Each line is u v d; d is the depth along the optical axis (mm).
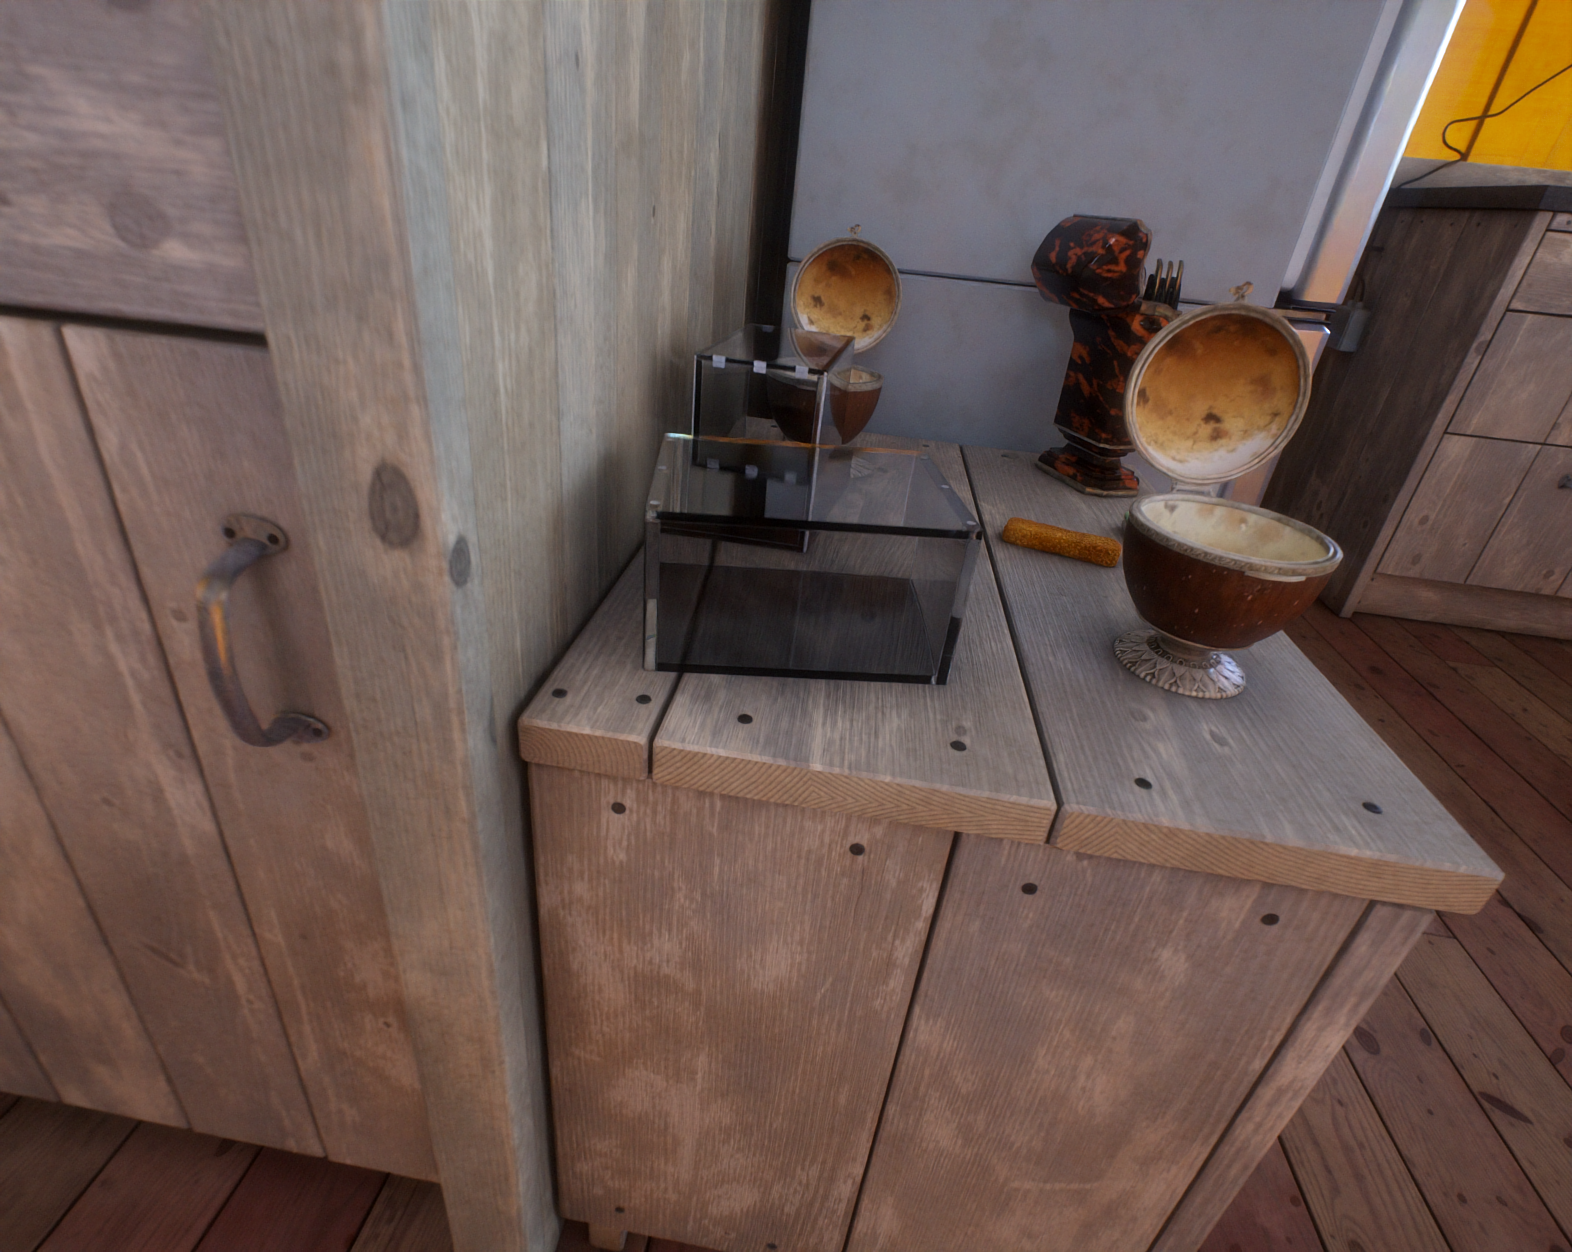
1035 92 771
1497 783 1350
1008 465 840
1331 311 824
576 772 405
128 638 399
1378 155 755
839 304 799
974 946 422
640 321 515
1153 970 412
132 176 293
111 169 292
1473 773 1370
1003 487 771
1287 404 486
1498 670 1720
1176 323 464
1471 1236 722
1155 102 761
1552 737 1496
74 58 277
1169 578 429
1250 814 369
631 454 538
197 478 350
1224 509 489
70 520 370
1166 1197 501
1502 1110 832
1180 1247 527
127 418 340
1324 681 487
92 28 271
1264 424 498
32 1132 697
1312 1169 762
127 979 544
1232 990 411
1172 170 785
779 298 1230
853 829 397
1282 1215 725
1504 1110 832
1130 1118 470
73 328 325
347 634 325
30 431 350
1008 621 531
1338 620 1878
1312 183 774
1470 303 1614
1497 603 1867
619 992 483
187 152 286
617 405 493
